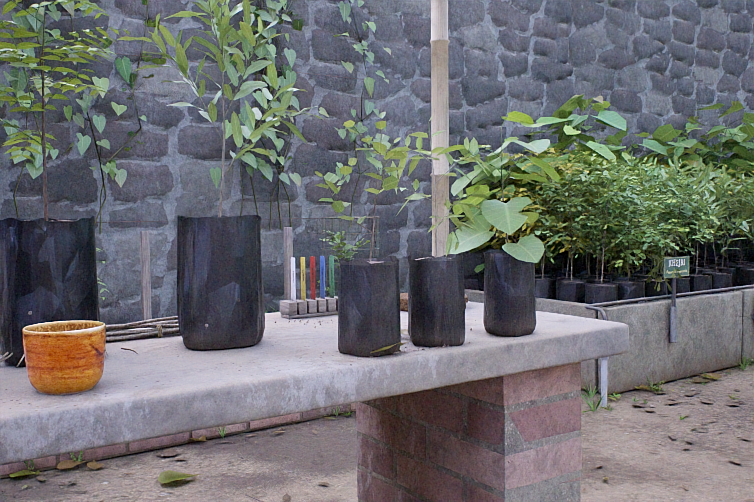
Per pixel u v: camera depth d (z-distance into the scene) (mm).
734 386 3620
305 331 1458
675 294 3645
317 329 1481
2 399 955
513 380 1412
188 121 3439
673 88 5457
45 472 2525
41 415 899
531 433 1446
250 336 1292
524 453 1437
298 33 3729
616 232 4052
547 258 4259
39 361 958
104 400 947
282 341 1353
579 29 4900
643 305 3563
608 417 3119
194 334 1262
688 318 3777
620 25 5098
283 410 1079
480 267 4227
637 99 5226
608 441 2803
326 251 3867
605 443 2779
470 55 4360
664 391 3514
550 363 1387
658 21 5331
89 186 3197
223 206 3562
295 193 3751
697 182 4328
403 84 4103
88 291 1184
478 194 1362
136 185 3314
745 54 5955
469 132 4386
